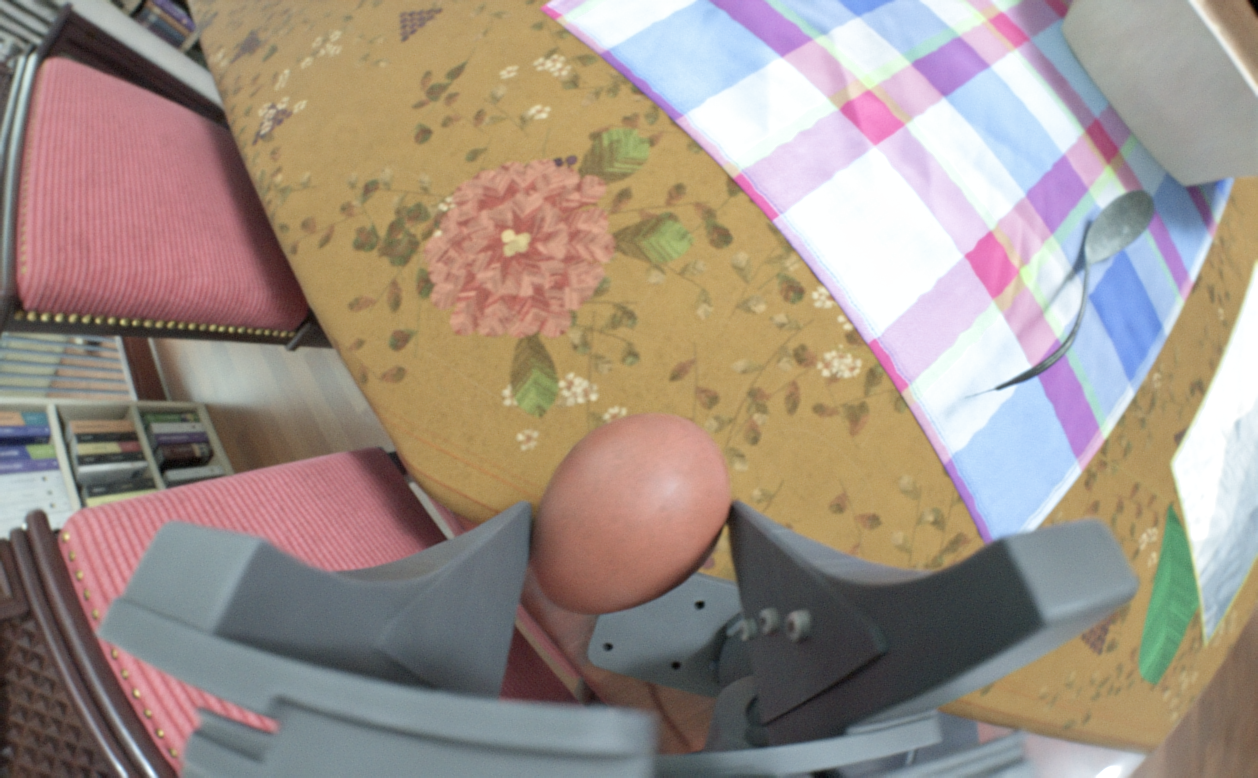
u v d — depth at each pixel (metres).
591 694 0.497
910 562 0.219
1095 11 0.152
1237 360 0.171
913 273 0.220
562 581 0.130
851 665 0.060
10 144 0.152
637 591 0.126
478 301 0.249
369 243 0.259
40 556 0.123
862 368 0.225
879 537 0.222
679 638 0.224
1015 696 0.205
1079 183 0.201
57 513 0.553
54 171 0.184
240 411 1.157
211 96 1.106
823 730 0.068
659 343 0.238
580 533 0.124
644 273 0.239
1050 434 0.207
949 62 0.214
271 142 0.272
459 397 0.250
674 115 0.237
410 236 0.255
